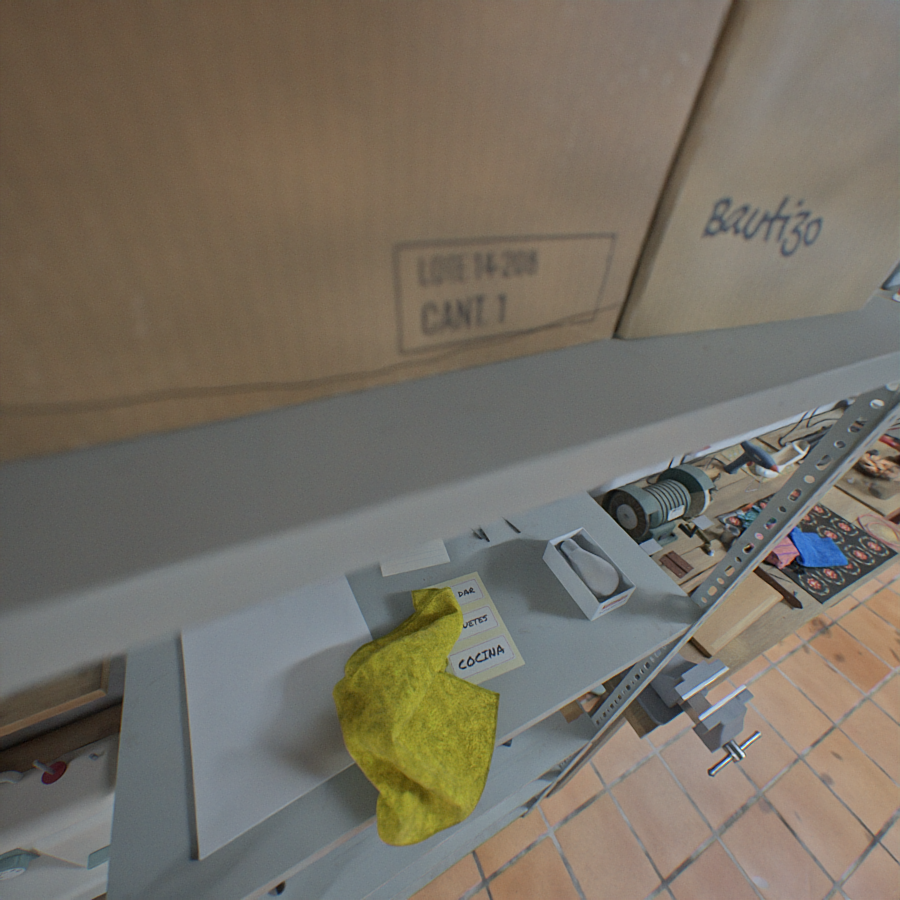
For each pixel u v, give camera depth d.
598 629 0.597
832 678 1.948
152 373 0.147
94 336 0.134
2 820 0.607
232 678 0.503
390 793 0.418
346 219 0.151
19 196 0.111
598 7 0.151
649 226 0.234
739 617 1.119
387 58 0.128
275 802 0.421
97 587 0.112
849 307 0.342
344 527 0.141
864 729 1.796
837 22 0.194
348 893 0.745
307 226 0.146
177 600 0.126
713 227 0.244
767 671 1.942
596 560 0.618
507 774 0.892
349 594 0.600
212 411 0.164
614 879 1.373
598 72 0.164
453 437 0.174
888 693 1.923
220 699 0.485
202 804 0.417
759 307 0.298
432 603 0.577
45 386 0.134
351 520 0.140
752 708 1.812
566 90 0.162
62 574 0.114
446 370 0.212
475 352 0.215
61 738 0.911
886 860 1.479
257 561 0.132
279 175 0.133
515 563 0.671
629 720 0.944
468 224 0.176
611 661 0.563
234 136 0.123
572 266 0.217
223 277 0.144
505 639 0.572
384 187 0.149
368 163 0.142
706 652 1.044
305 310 0.162
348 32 0.121
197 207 0.129
